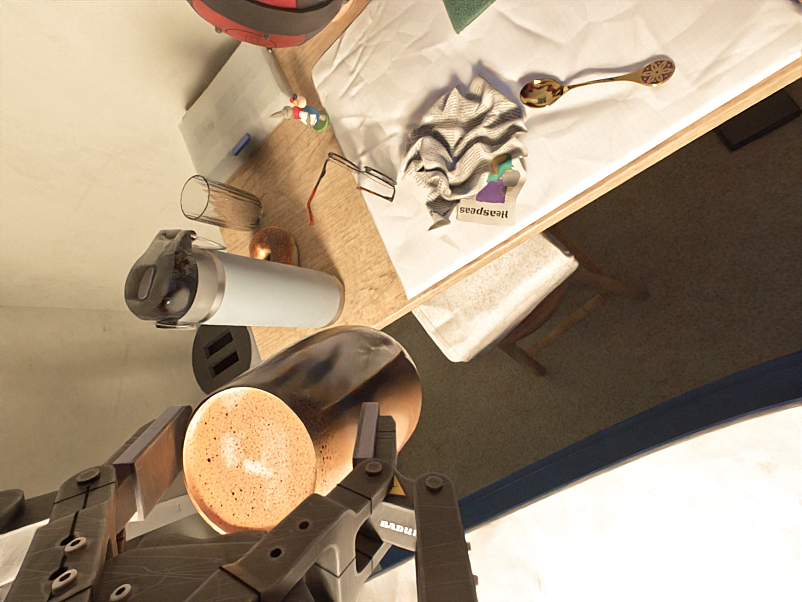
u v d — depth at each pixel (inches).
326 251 25.99
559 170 19.31
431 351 54.87
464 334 28.70
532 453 47.78
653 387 42.63
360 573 5.17
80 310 54.90
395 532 5.42
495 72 21.22
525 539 19.68
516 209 20.14
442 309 29.68
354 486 5.33
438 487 5.20
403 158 23.56
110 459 6.34
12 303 50.18
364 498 5.15
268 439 6.64
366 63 25.34
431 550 4.49
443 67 22.71
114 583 4.45
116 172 39.08
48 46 30.02
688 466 16.97
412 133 22.35
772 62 16.33
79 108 33.47
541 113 19.92
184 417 7.18
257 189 29.48
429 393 54.59
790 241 39.08
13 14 28.63
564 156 19.25
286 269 21.66
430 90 23.01
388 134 24.19
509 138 20.18
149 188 41.84
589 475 19.02
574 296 46.72
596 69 18.92
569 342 46.64
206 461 7.00
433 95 22.89
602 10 19.05
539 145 19.85
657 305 42.93
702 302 41.27
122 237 46.40
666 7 17.95
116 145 36.81
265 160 29.27
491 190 20.78
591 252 46.22
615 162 18.20
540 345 41.77
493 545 20.37
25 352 49.10
